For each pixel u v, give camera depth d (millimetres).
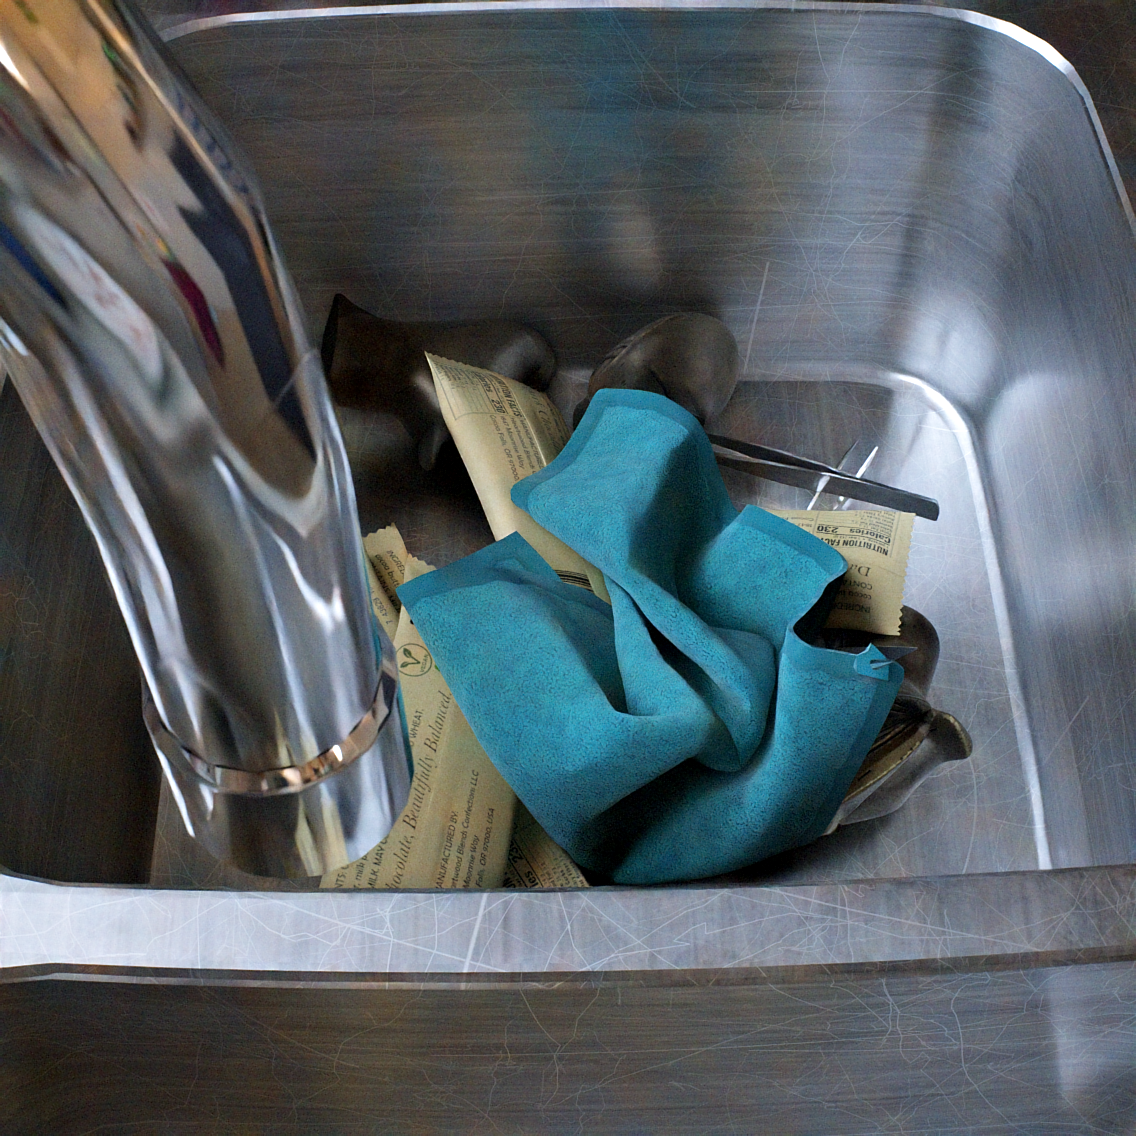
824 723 554
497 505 619
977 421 716
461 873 533
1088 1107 450
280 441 129
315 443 134
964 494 704
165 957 384
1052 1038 416
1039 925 389
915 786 601
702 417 676
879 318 723
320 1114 440
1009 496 673
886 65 628
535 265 700
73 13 101
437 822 537
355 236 686
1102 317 565
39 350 115
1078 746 581
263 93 632
